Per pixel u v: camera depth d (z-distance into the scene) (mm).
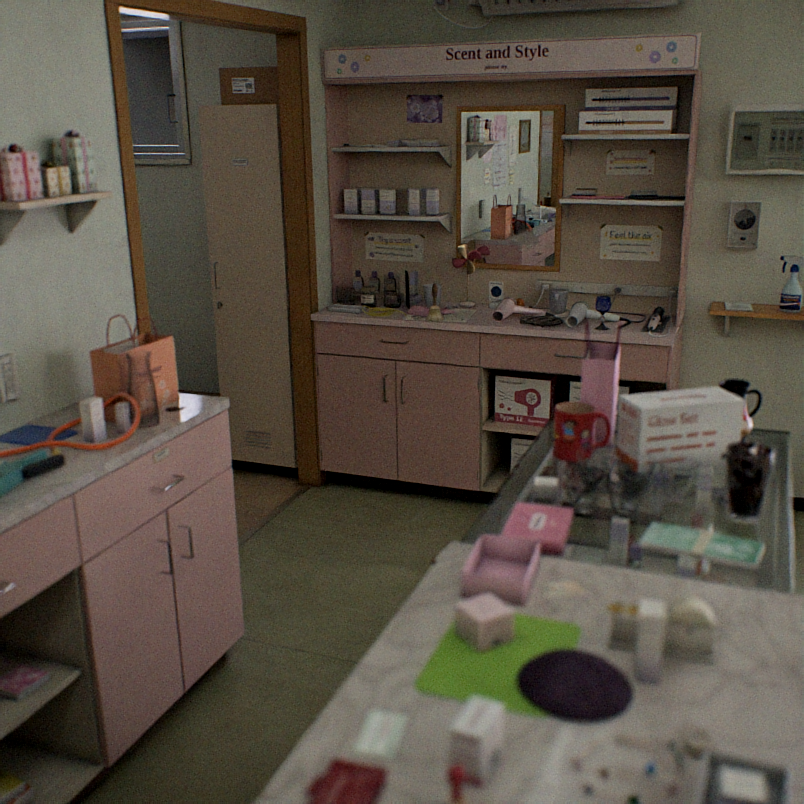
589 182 4031
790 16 3596
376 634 3202
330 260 4357
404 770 1189
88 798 2455
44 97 2564
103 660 2374
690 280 4013
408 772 1185
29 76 2506
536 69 3746
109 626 2384
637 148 3920
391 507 4223
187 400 2800
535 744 1233
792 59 3635
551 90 3979
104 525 2326
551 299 4113
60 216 2666
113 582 2382
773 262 3871
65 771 2413
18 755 2476
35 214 2574
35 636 2385
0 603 2019
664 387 4178
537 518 1852
